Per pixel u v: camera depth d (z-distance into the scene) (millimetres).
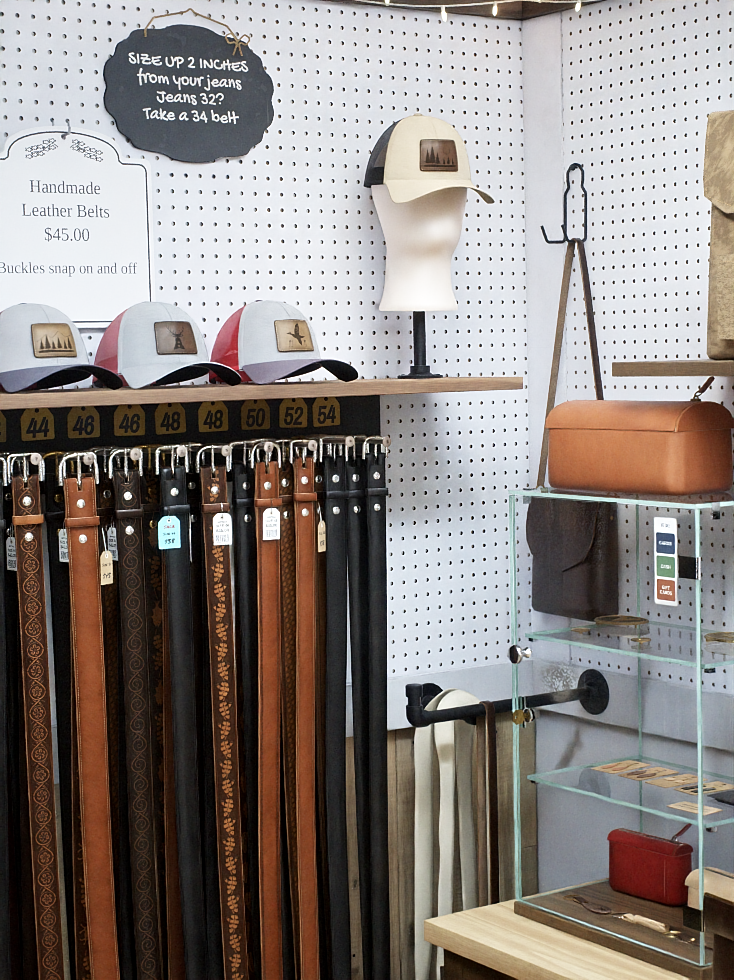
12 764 2788
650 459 2825
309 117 3138
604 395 3263
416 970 3259
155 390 2716
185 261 3021
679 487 2801
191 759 2869
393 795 3302
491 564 3398
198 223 3031
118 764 2844
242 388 2796
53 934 2758
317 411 3149
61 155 2879
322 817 3097
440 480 3325
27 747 2724
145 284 2968
